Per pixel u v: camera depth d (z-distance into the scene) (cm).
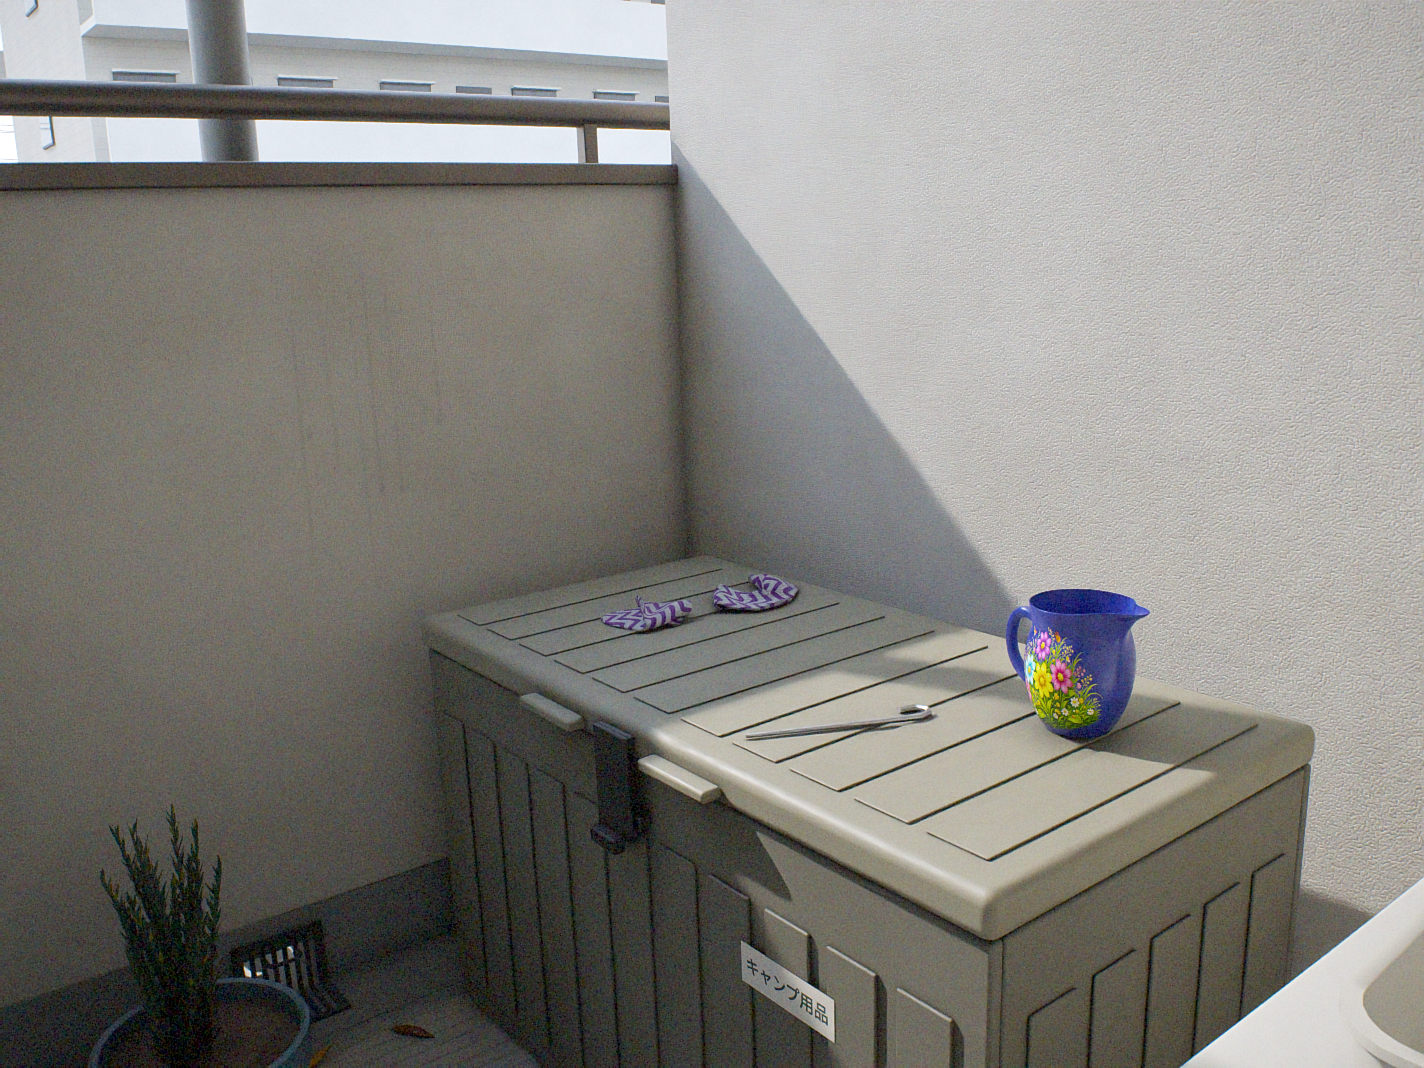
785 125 169.2
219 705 161.1
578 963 140.4
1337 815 122.3
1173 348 128.3
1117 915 97.4
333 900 175.3
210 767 161.6
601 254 185.8
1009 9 137.1
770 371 180.6
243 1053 130.5
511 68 2982.4
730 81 176.7
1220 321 123.6
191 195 148.8
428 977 176.4
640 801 123.1
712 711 121.6
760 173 175.0
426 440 173.2
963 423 153.0
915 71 149.4
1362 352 112.8
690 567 176.8
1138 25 125.0
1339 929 124.0
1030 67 136.2
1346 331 113.7
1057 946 92.7
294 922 172.1
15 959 150.0
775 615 152.4
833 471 173.5
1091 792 100.6
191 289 150.6
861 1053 100.8
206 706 160.0
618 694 127.9
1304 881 126.3
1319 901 125.3
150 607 153.7
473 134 2802.9
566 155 2957.9
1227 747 108.9
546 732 136.8
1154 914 101.0
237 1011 138.0
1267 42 114.7
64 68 2561.9
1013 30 137.1
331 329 162.3
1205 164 121.9
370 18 2613.9
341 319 162.9
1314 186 113.7
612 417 191.8
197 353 152.3
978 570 155.1
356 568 169.9
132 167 142.8
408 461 172.1
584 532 192.0
